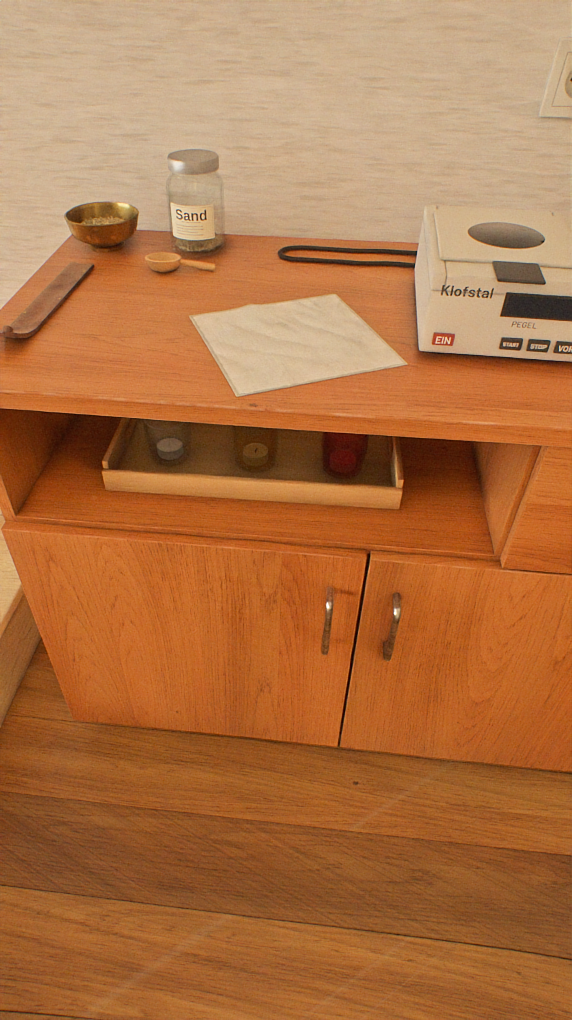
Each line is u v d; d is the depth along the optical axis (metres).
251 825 1.137
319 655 0.986
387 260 0.980
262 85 0.929
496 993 0.964
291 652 0.989
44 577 0.927
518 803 1.171
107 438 1.010
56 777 1.197
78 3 0.890
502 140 0.944
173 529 0.860
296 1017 0.939
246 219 1.057
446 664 0.966
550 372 0.737
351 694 1.049
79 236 0.958
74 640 1.027
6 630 1.261
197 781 1.194
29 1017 0.939
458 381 0.721
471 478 0.945
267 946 1.002
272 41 0.893
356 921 1.029
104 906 1.040
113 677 1.089
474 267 0.706
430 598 0.871
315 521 0.873
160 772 1.206
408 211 1.024
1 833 1.121
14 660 1.306
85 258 0.973
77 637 1.020
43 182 1.051
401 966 0.985
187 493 0.905
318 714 1.101
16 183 1.056
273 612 0.927
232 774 1.204
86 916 1.029
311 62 0.904
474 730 1.081
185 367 0.738
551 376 0.730
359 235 1.056
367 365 0.743
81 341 0.780
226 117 0.961
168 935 1.011
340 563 0.843
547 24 0.856
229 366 0.739
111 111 0.971
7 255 1.141
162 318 0.829
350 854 1.103
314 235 1.063
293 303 0.863
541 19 0.853
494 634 0.907
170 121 0.972
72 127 0.991
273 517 0.878
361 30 0.875
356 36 0.880
